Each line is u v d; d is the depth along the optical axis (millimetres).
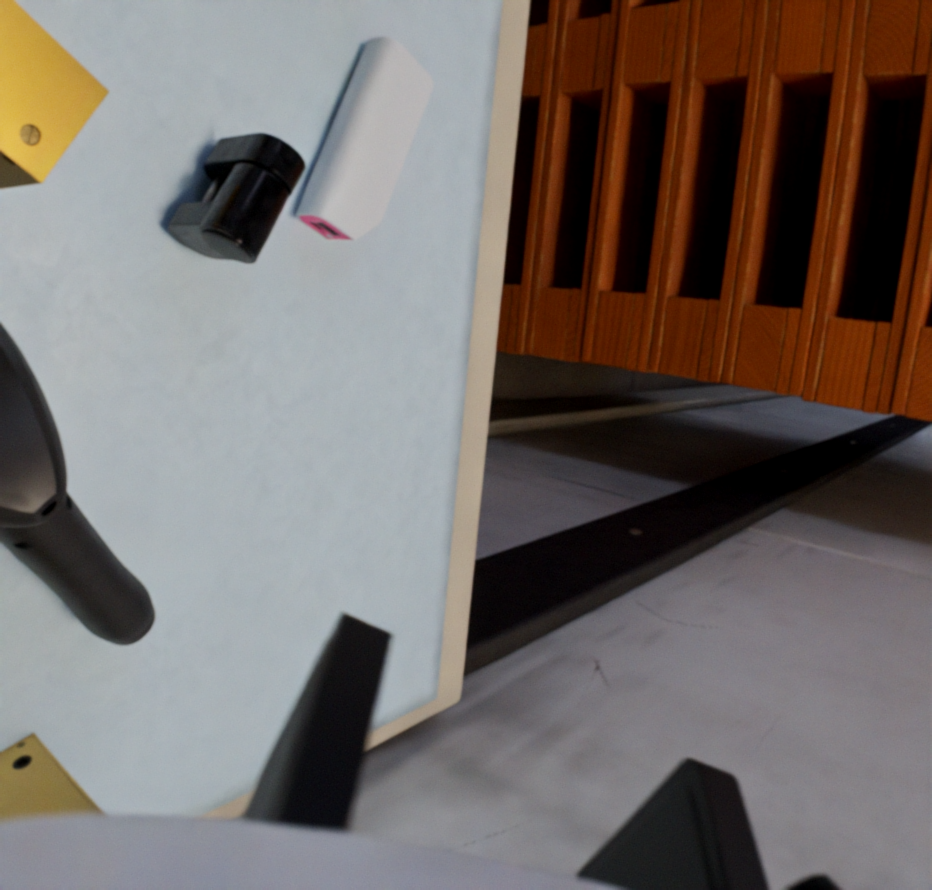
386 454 432
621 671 661
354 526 424
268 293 347
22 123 158
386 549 449
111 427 301
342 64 350
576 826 451
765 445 1992
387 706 480
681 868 53
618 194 1426
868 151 1214
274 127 330
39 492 204
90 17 257
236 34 304
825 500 1409
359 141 342
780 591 896
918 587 951
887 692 655
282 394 366
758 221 1251
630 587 841
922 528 1264
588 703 601
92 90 169
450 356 458
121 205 284
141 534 321
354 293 388
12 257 257
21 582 283
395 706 487
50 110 163
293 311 361
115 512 310
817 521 1245
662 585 883
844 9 1099
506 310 1586
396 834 430
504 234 474
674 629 760
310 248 360
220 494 350
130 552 319
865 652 738
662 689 634
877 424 2528
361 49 357
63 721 308
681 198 1322
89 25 258
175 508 332
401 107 357
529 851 426
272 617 390
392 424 431
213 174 305
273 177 281
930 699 645
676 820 57
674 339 1355
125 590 283
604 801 478
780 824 464
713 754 541
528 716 574
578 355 1489
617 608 802
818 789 504
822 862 429
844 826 464
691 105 1284
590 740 548
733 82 1263
